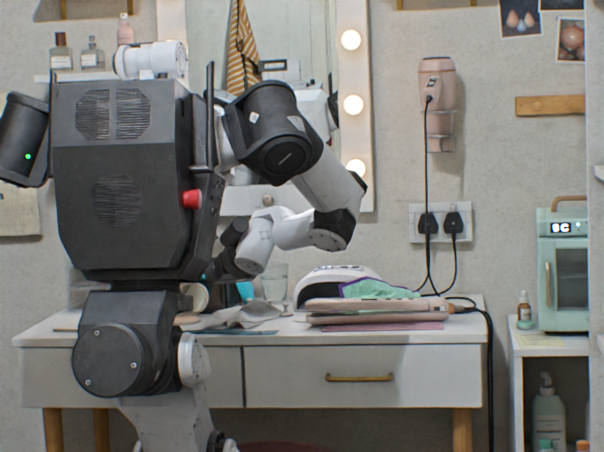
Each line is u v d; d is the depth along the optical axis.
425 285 2.735
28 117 1.922
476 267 2.713
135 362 1.680
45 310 2.880
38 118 1.929
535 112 2.637
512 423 2.519
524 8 2.623
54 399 2.424
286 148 1.823
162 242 1.754
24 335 2.442
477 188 2.690
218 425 2.851
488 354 2.408
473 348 2.283
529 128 2.657
